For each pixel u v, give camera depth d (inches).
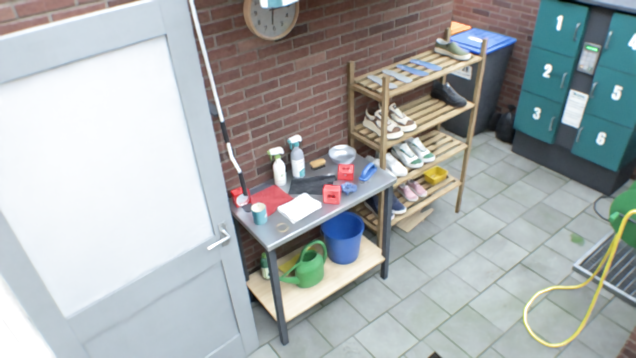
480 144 183.36
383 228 118.65
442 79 132.59
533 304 119.40
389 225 117.57
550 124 155.04
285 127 106.71
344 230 127.13
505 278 127.05
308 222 97.55
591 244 135.50
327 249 122.57
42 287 67.75
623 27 126.34
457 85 177.43
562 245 135.95
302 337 115.36
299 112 107.19
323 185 107.71
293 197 104.80
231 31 87.59
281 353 111.94
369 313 120.21
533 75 154.71
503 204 152.68
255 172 107.40
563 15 138.52
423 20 118.43
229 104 94.76
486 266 131.05
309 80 104.56
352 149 115.80
